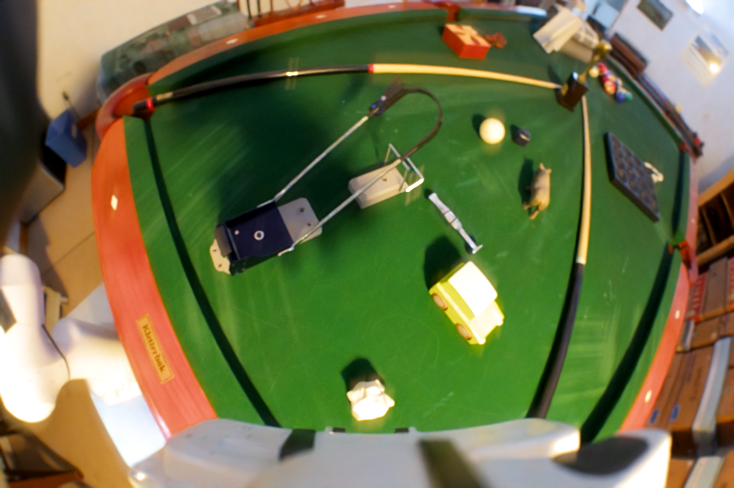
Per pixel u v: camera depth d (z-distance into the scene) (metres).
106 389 0.376
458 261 0.462
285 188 0.434
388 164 0.526
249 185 0.472
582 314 0.448
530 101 0.707
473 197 0.520
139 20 1.127
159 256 0.359
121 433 0.393
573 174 0.603
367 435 0.134
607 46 0.500
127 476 0.663
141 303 0.327
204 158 0.485
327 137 0.536
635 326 0.450
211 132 0.513
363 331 0.398
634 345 0.430
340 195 0.485
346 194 0.487
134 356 0.297
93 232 1.102
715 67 0.846
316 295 0.411
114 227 0.364
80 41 0.896
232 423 0.131
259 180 0.479
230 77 0.592
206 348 0.321
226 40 0.604
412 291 0.431
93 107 1.343
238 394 0.304
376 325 0.404
